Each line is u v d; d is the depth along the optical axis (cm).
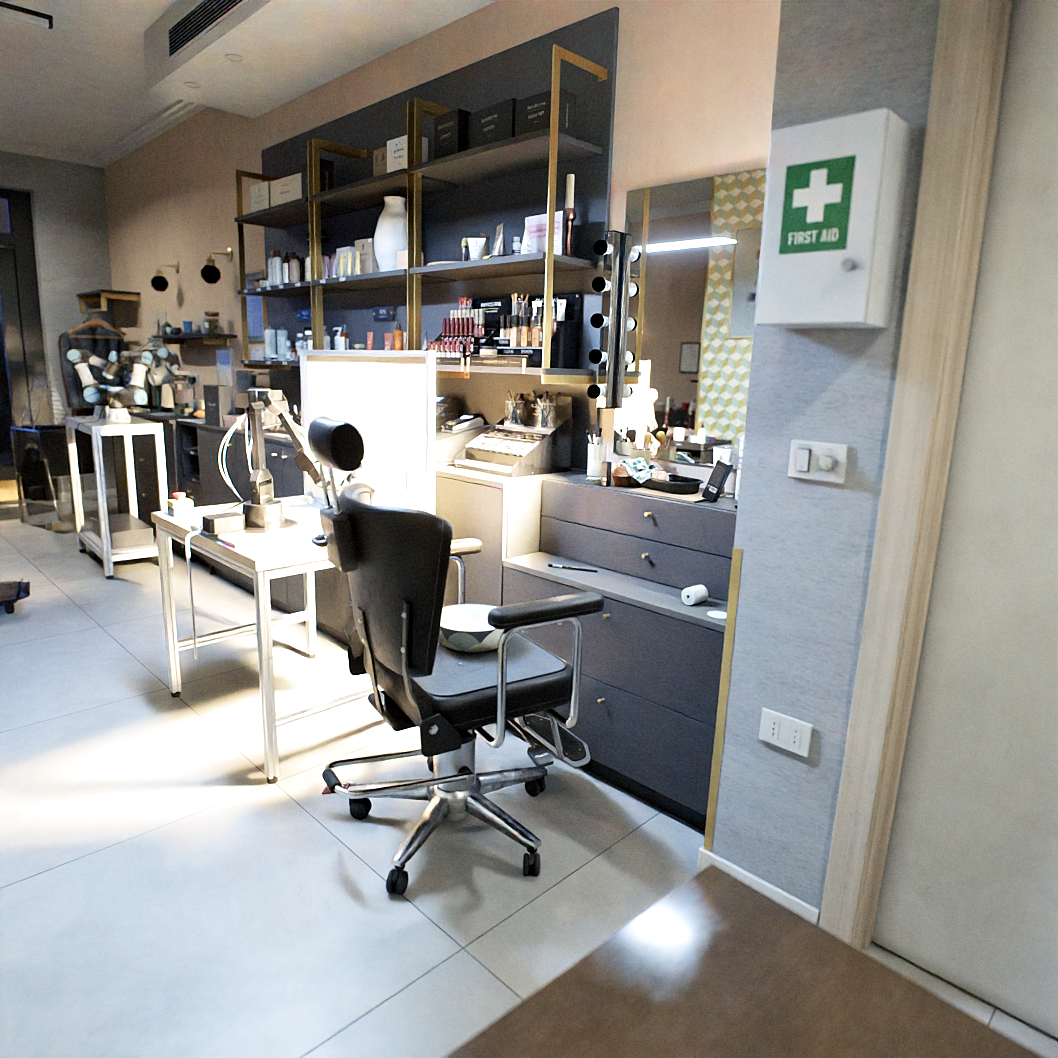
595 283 245.0
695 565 211.8
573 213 253.6
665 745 206.0
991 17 120.2
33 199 585.2
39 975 149.0
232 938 161.7
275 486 355.4
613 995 97.7
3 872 178.9
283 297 410.9
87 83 443.5
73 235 607.8
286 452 342.7
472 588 257.9
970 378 136.7
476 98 287.8
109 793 214.2
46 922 163.5
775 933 109.4
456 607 210.0
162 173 525.0
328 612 334.3
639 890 181.6
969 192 126.1
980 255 132.7
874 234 126.8
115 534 429.0
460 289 309.4
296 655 321.1
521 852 194.9
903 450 138.5
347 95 351.9
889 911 161.2
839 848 158.2
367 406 267.5
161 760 233.2
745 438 163.1
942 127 126.3
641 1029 92.5
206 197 477.5
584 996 97.4
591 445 256.0
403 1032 140.0
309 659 317.3
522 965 157.3
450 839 199.4
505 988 151.2
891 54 131.5
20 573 426.4
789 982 100.3
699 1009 95.7
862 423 144.6
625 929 109.6
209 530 225.4
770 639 165.2
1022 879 141.1
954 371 136.0
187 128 485.5
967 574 141.5
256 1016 142.2
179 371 447.3
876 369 141.3
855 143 126.0
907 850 156.7
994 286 131.8
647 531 222.3
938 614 146.3
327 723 261.5
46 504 525.7
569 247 256.3
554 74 226.6
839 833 157.8
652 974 101.3
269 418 382.2
